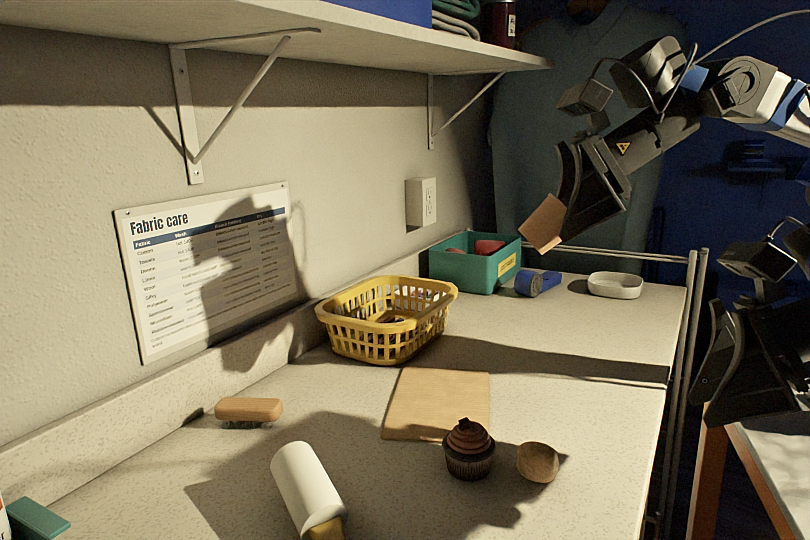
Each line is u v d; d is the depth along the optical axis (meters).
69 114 0.604
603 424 0.742
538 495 0.609
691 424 2.320
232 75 0.790
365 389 0.851
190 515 0.596
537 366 0.912
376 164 1.153
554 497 0.606
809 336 0.512
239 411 0.741
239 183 0.826
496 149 1.546
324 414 0.784
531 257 1.657
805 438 0.800
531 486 0.624
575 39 1.405
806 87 0.620
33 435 0.600
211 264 0.792
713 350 0.598
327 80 0.978
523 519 0.575
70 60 0.598
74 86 0.605
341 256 1.082
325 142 0.994
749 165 2.617
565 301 1.216
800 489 0.697
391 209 1.230
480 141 1.642
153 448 0.718
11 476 0.581
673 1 2.839
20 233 0.576
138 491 0.637
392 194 1.226
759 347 0.502
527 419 0.757
